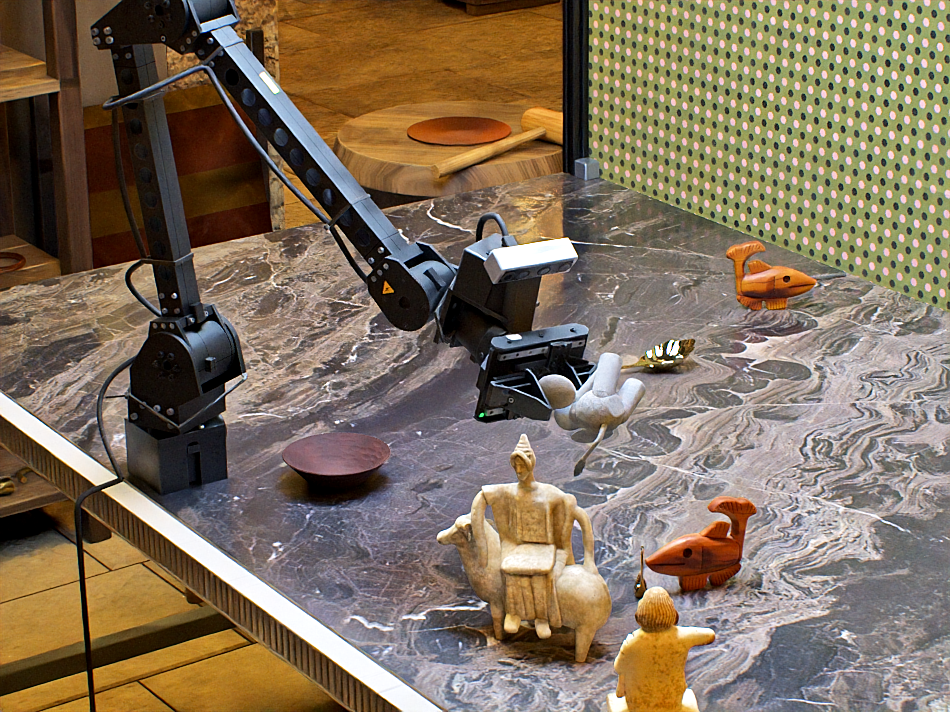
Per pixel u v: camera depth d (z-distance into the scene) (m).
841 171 3.377
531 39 8.049
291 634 2.432
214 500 2.713
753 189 3.544
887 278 3.345
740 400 2.972
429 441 2.864
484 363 2.412
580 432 2.389
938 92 3.185
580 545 2.594
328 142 6.920
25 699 3.904
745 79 3.506
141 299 2.765
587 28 3.791
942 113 3.187
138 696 3.911
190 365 2.662
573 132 3.835
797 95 3.419
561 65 7.719
